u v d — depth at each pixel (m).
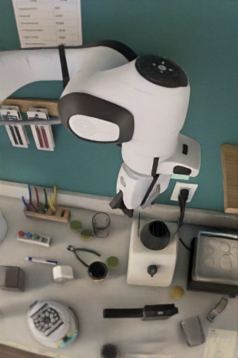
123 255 1.017
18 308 0.879
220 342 0.834
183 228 1.088
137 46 0.534
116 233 1.067
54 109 0.695
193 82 0.587
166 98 0.330
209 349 0.821
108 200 1.034
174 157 0.436
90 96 0.350
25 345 0.805
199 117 0.669
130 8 0.466
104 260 1.003
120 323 0.874
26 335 0.826
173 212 1.035
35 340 0.819
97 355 0.806
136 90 0.332
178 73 0.336
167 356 0.809
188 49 0.522
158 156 0.417
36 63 0.440
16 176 1.026
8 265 0.967
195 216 1.039
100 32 0.517
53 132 0.791
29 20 0.502
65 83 0.397
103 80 0.350
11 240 1.025
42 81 0.640
